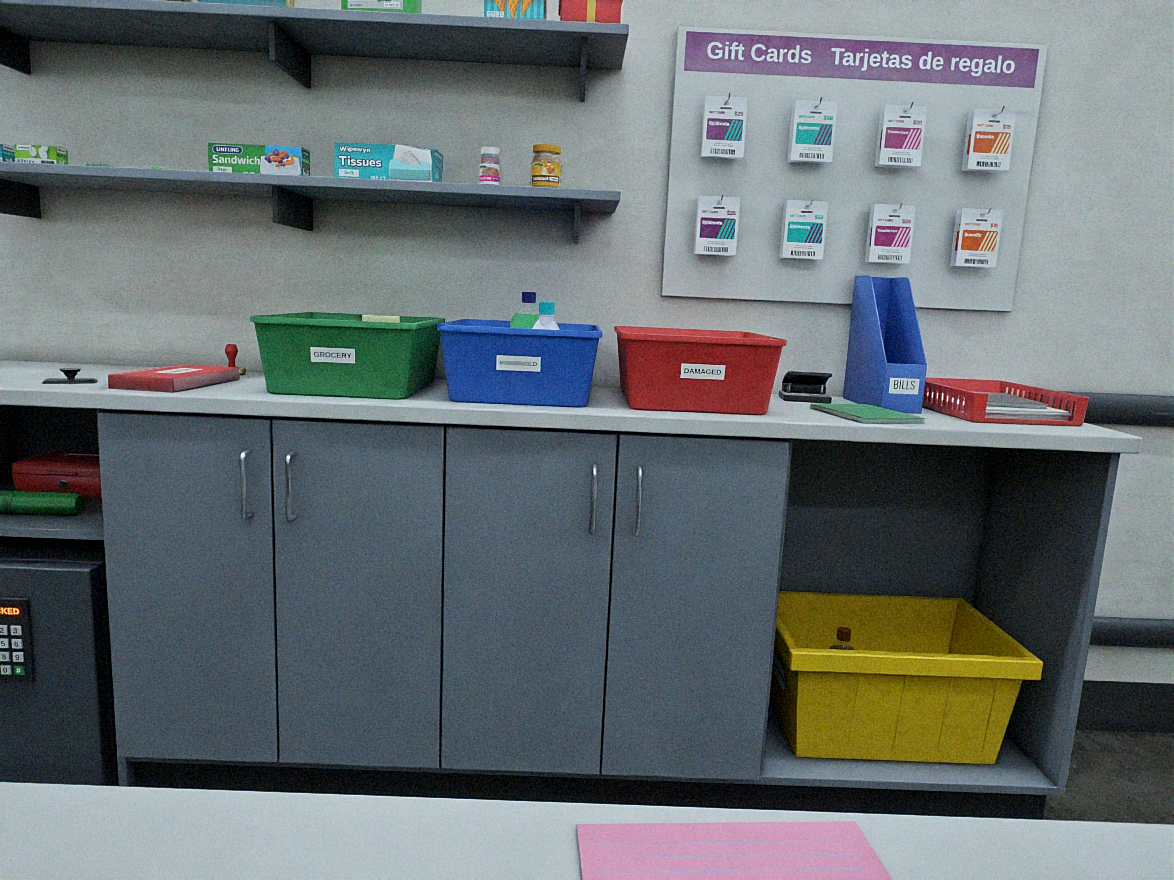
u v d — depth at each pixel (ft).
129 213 6.615
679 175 6.533
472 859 1.089
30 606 5.562
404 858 1.085
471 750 5.702
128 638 5.538
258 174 5.705
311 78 6.444
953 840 1.173
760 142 6.493
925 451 6.931
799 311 6.791
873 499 7.002
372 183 5.720
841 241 6.633
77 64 6.413
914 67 6.401
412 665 5.587
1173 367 6.896
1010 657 5.860
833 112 6.280
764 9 6.378
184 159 6.544
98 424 5.279
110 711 5.843
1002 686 5.933
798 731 6.038
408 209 6.625
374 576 5.473
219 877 1.036
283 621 5.524
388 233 6.657
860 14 6.389
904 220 6.426
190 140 6.519
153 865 1.051
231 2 5.778
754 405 5.491
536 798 5.951
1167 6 6.395
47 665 5.638
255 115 6.489
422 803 1.203
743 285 6.689
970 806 5.987
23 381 5.542
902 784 5.844
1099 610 7.275
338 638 5.549
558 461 5.343
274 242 6.663
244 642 5.549
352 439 5.308
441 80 6.453
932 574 7.125
